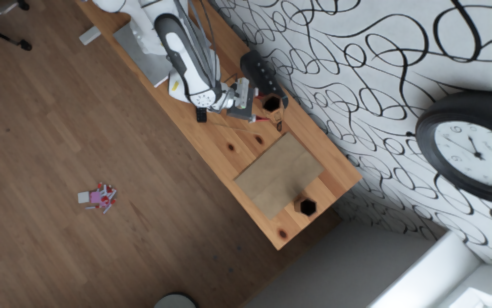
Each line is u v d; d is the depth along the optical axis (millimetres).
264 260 1976
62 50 2196
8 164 2076
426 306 848
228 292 1948
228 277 1962
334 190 1086
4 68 2178
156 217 2019
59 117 2123
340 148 1172
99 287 1956
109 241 1998
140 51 1155
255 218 1073
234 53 1164
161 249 1989
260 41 1110
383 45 603
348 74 777
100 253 1987
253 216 1074
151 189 2047
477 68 469
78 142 2096
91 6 1196
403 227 1189
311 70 931
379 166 994
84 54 2190
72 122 2117
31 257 1986
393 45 581
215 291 1950
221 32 1177
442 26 470
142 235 2003
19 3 2172
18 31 2219
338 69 800
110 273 1969
